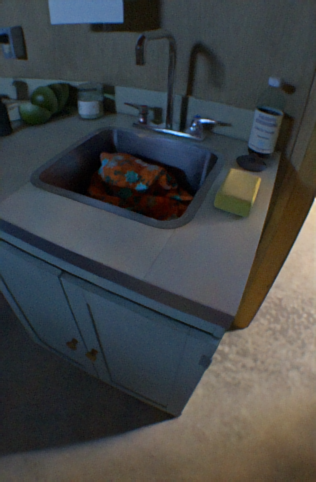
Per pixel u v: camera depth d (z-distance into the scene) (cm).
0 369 112.9
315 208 202.5
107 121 82.0
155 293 42.2
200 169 74.0
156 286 40.9
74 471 86.2
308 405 103.9
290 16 51.3
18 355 118.7
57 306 69.6
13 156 67.1
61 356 108.3
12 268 69.9
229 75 67.1
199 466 88.9
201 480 85.2
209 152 70.0
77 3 57.2
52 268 58.9
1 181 59.1
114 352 75.5
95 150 77.7
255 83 65.5
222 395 109.6
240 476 85.6
